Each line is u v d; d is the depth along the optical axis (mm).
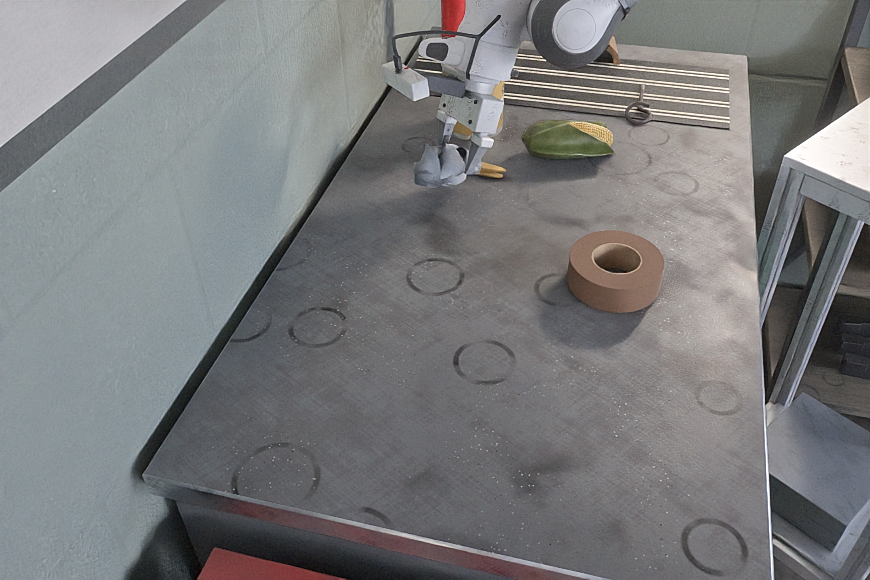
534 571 767
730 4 1945
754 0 1925
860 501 1674
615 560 763
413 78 1057
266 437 879
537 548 773
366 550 883
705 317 1011
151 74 787
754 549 769
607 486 825
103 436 804
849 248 1685
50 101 658
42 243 675
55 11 648
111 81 730
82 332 745
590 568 757
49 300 694
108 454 817
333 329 1005
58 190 684
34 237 664
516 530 788
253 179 1039
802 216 2045
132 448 859
